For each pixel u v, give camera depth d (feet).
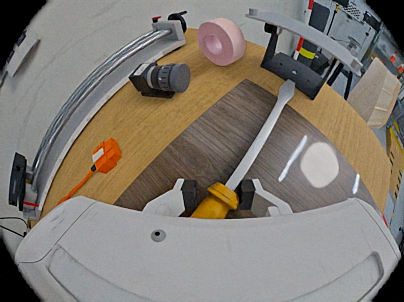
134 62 0.596
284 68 0.489
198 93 0.498
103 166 0.393
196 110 0.469
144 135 0.463
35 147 0.490
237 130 0.419
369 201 0.243
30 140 0.420
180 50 0.655
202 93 0.495
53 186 0.464
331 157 0.343
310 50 2.350
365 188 0.268
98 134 0.511
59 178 0.473
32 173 0.386
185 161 0.406
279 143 0.387
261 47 0.593
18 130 0.270
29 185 0.318
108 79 0.587
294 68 0.487
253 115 0.431
